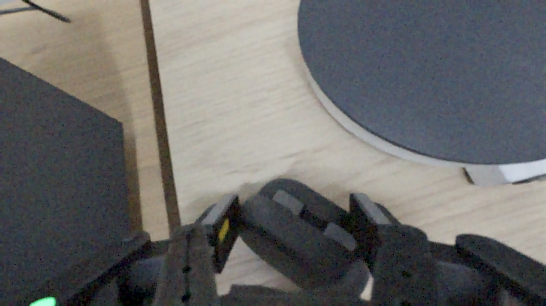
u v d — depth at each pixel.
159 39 0.213
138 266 0.075
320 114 0.173
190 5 0.222
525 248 0.135
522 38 0.134
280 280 0.143
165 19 0.220
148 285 0.077
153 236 0.180
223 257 0.097
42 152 0.120
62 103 0.140
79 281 0.060
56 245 0.113
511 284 0.055
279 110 0.178
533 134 0.118
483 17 0.141
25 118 0.117
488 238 0.068
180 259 0.059
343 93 0.136
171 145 0.179
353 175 0.157
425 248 0.067
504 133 0.119
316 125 0.171
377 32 0.146
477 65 0.132
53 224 0.114
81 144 0.144
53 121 0.131
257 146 0.171
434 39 0.140
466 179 0.149
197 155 0.174
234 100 0.185
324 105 0.163
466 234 0.073
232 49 0.200
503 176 0.122
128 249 0.073
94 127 0.159
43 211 0.112
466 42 0.137
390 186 0.153
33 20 0.269
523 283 0.053
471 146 0.119
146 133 0.208
